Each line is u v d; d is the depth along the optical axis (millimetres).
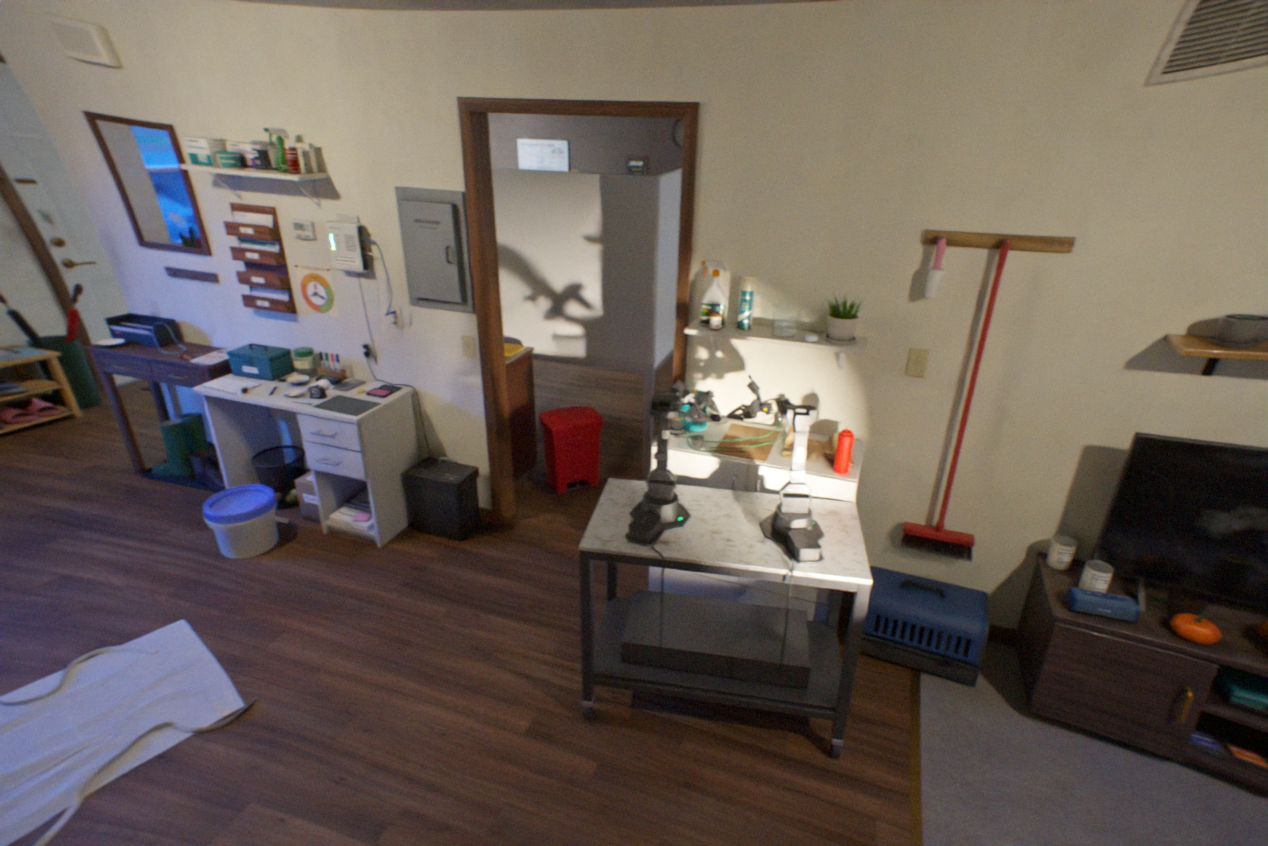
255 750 2570
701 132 2727
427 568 3523
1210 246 2350
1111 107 2293
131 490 4185
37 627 3191
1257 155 2254
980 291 2603
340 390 3641
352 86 3174
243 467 3983
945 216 2549
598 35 2724
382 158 3262
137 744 2625
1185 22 2192
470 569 3519
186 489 4195
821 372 2926
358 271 3485
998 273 2512
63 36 3535
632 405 5419
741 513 2570
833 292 2747
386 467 3615
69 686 2887
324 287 3674
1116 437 2641
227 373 3914
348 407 3453
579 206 3742
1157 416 2573
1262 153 2250
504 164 7398
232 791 2438
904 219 2598
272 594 3334
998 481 2848
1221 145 2262
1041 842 2335
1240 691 2500
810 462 2771
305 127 3342
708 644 2607
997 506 2889
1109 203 2380
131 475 4343
